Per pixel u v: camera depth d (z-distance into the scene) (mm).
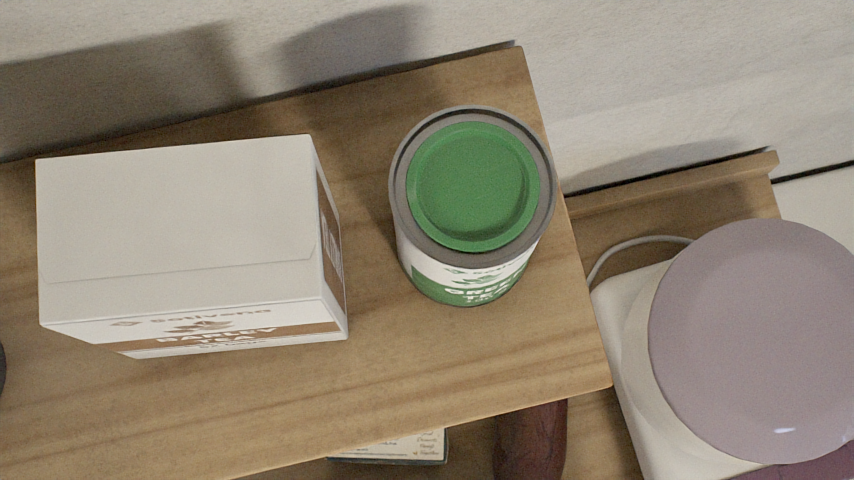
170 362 583
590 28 638
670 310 864
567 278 594
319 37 557
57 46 494
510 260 469
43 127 585
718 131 972
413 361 584
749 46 746
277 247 443
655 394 889
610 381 583
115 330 470
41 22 468
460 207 477
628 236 1099
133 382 581
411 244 480
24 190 602
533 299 591
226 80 583
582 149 918
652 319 869
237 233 444
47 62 508
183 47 529
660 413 910
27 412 578
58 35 484
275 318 481
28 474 571
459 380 582
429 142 479
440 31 588
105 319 439
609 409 1064
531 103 614
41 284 440
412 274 563
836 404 842
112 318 439
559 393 581
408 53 608
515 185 479
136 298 439
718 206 1106
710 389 844
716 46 728
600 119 839
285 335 543
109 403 579
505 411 580
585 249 1096
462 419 578
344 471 1051
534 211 473
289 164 450
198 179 449
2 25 462
